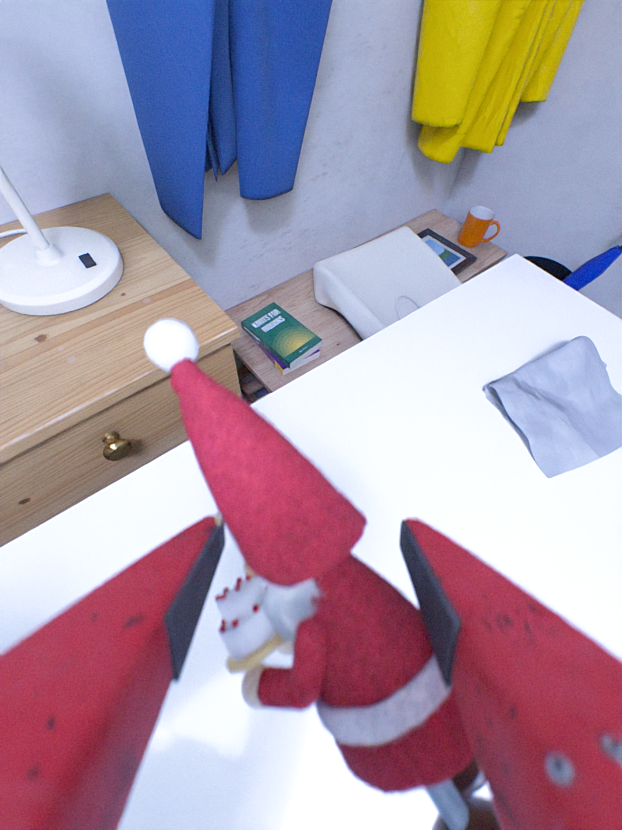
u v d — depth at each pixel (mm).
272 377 843
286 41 524
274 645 94
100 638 60
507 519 380
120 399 404
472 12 667
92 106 507
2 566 331
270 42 516
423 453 416
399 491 390
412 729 74
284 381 839
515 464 415
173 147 512
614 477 413
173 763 268
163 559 83
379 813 260
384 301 922
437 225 1220
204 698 289
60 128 502
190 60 419
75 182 555
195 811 256
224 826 253
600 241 1017
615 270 1026
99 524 355
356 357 487
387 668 78
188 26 395
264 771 269
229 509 89
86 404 378
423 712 74
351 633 82
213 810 256
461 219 1295
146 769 266
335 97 738
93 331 430
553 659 56
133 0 397
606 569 359
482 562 83
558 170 1006
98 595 71
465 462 413
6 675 53
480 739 57
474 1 656
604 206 970
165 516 363
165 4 389
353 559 94
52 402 376
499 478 405
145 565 81
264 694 87
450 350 504
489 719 54
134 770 55
